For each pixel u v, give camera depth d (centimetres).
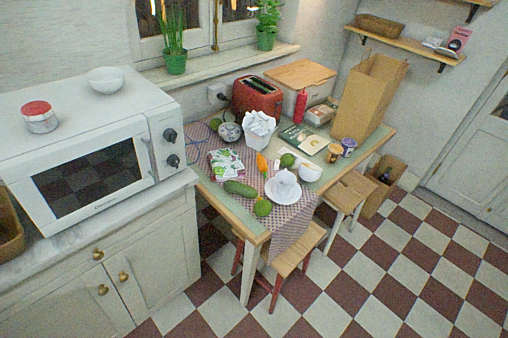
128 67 96.1
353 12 197.8
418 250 187.1
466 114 180.1
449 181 216.5
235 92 141.7
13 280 67.4
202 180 114.1
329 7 175.2
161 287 127.8
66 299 88.6
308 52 185.9
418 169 215.6
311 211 117.2
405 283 168.8
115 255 92.6
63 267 80.6
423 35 176.7
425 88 188.6
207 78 132.8
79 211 76.1
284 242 114.3
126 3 107.2
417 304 159.9
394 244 189.0
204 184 112.6
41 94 78.9
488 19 151.8
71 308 92.6
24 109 62.7
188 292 153.9
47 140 64.6
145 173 85.6
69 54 91.1
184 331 139.6
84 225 79.0
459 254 187.5
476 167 198.9
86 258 85.1
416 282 169.9
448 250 189.2
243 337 139.9
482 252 190.3
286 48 164.2
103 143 70.2
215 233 183.4
